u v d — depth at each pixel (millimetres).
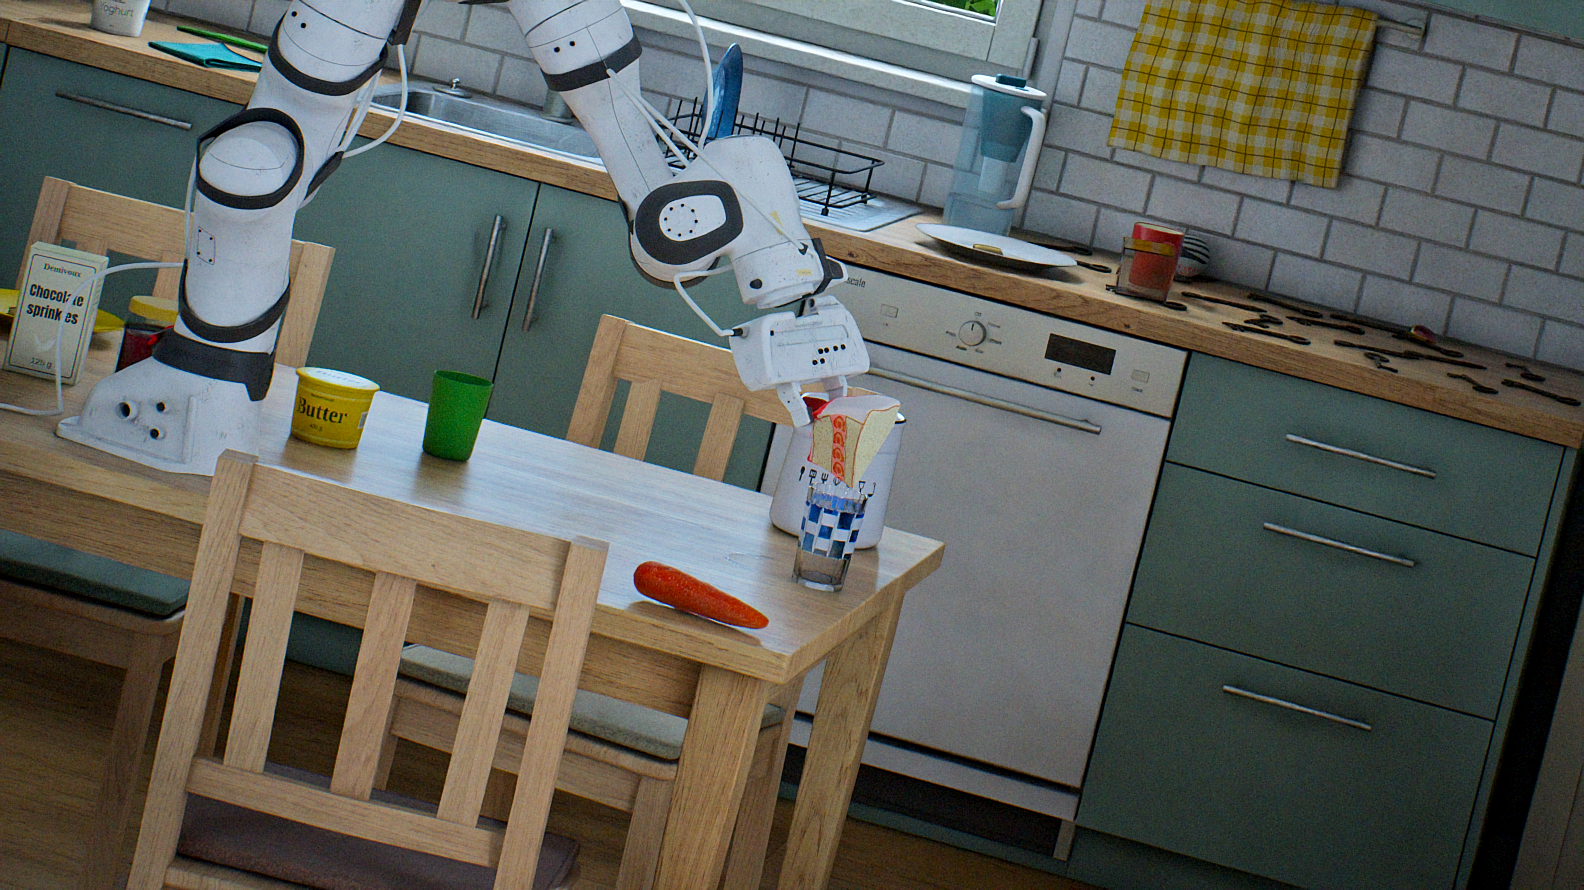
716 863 4900
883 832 7239
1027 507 7148
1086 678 7137
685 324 7245
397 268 7332
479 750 4648
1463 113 7604
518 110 7790
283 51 5040
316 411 5365
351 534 4609
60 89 7432
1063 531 7138
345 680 7407
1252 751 7091
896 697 7195
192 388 5048
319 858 4758
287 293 5100
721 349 6054
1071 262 7312
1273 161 7601
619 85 4960
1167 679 7113
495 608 4620
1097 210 7724
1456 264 7611
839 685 5609
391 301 7335
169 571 5014
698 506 5535
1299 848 7080
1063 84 7728
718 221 4930
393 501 4602
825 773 5617
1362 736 7058
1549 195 7580
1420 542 7034
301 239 7361
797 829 5627
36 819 6249
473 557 4603
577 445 5749
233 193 4968
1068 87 7727
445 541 4602
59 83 7432
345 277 7348
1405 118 7623
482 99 7828
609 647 4923
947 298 7160
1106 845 7203
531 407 7295
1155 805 7121
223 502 4618
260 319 5055
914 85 7746
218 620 4642
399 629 4634
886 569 5418
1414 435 7032
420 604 4961
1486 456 7012
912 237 7325
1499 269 7598
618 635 4866
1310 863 7078
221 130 5058
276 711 7113
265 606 4644
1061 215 7734
